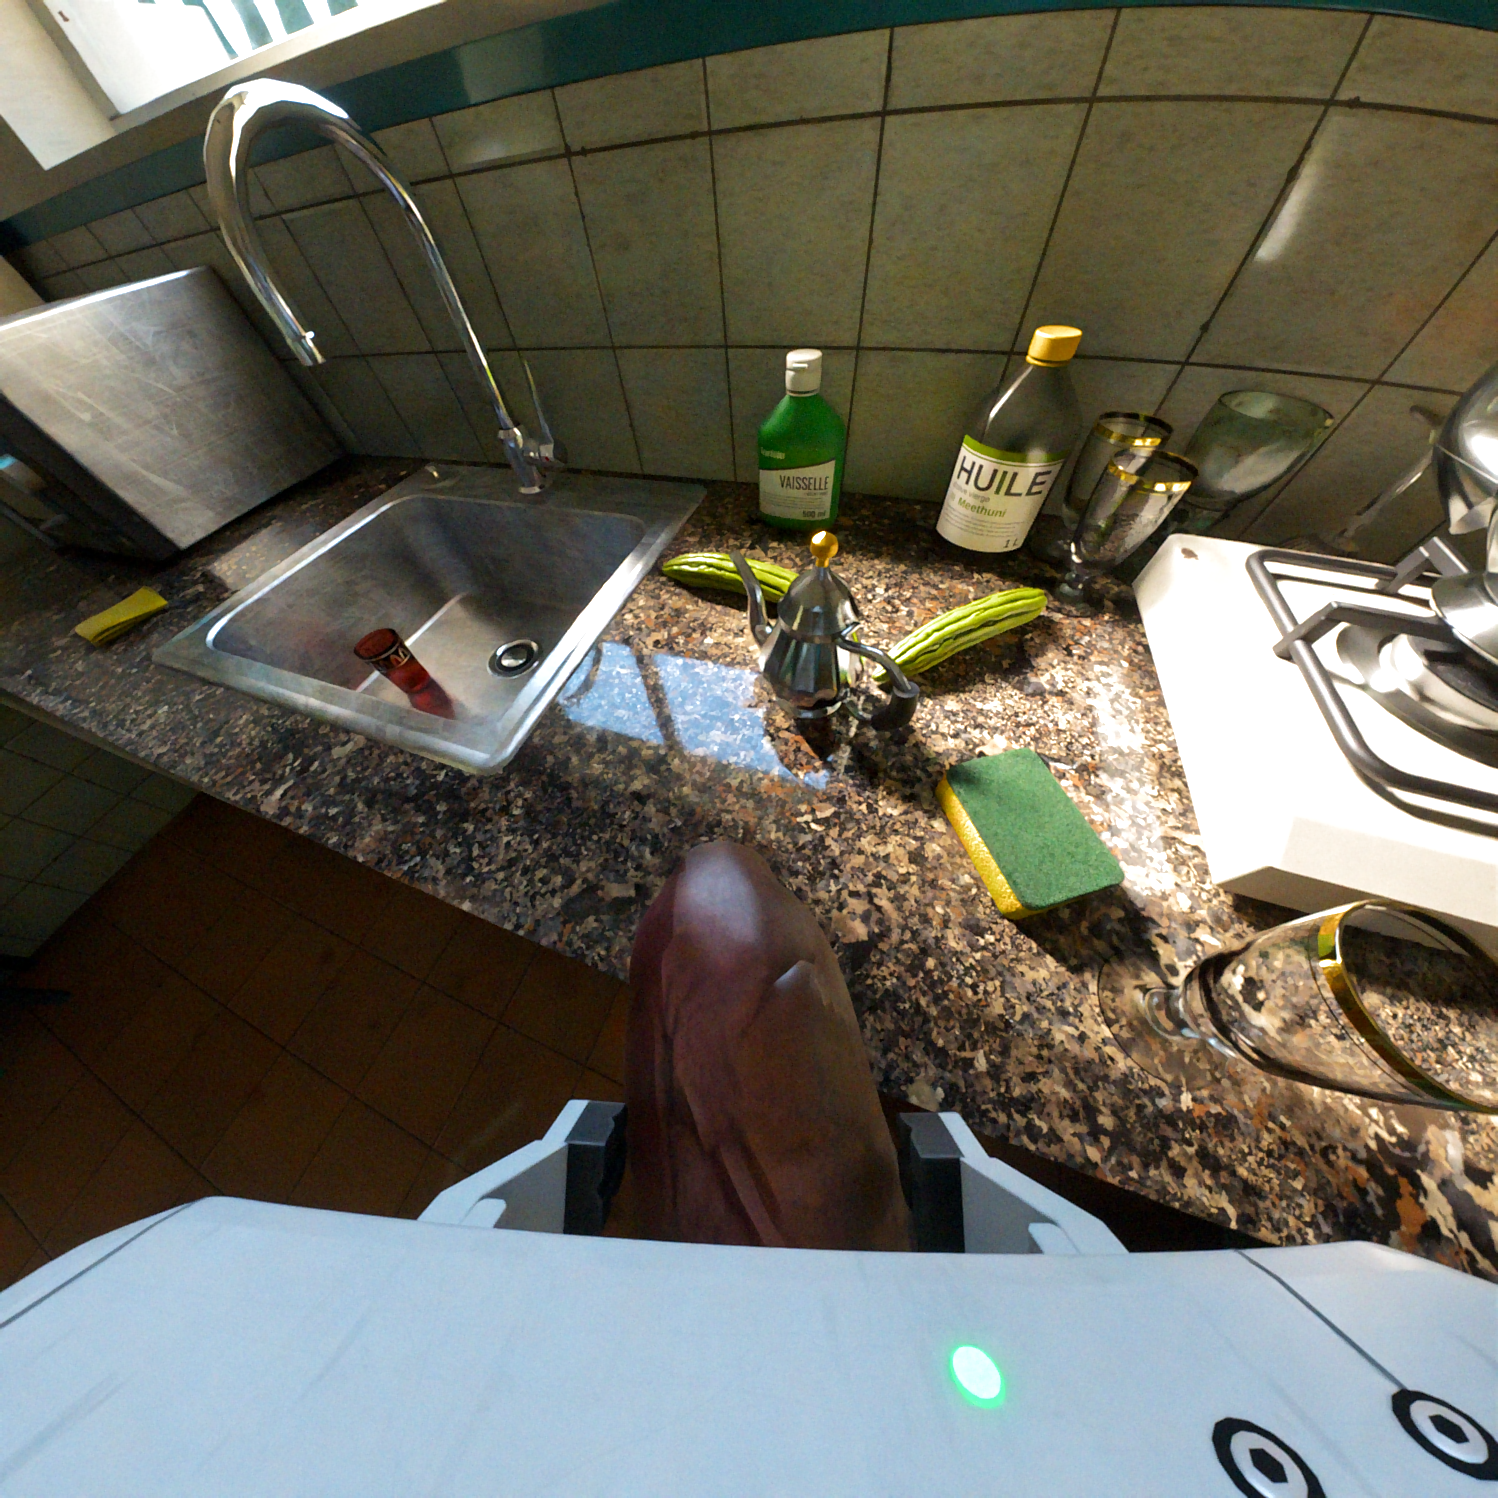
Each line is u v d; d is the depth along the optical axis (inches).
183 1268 2.03
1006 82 10.84
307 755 14.49
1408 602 11.09
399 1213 32.58
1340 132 9.35
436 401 25.22
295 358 25.85
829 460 17.17
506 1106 36.13
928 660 13.52
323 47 14.45
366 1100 37.01
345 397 27.09
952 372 16.47
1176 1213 29.00
